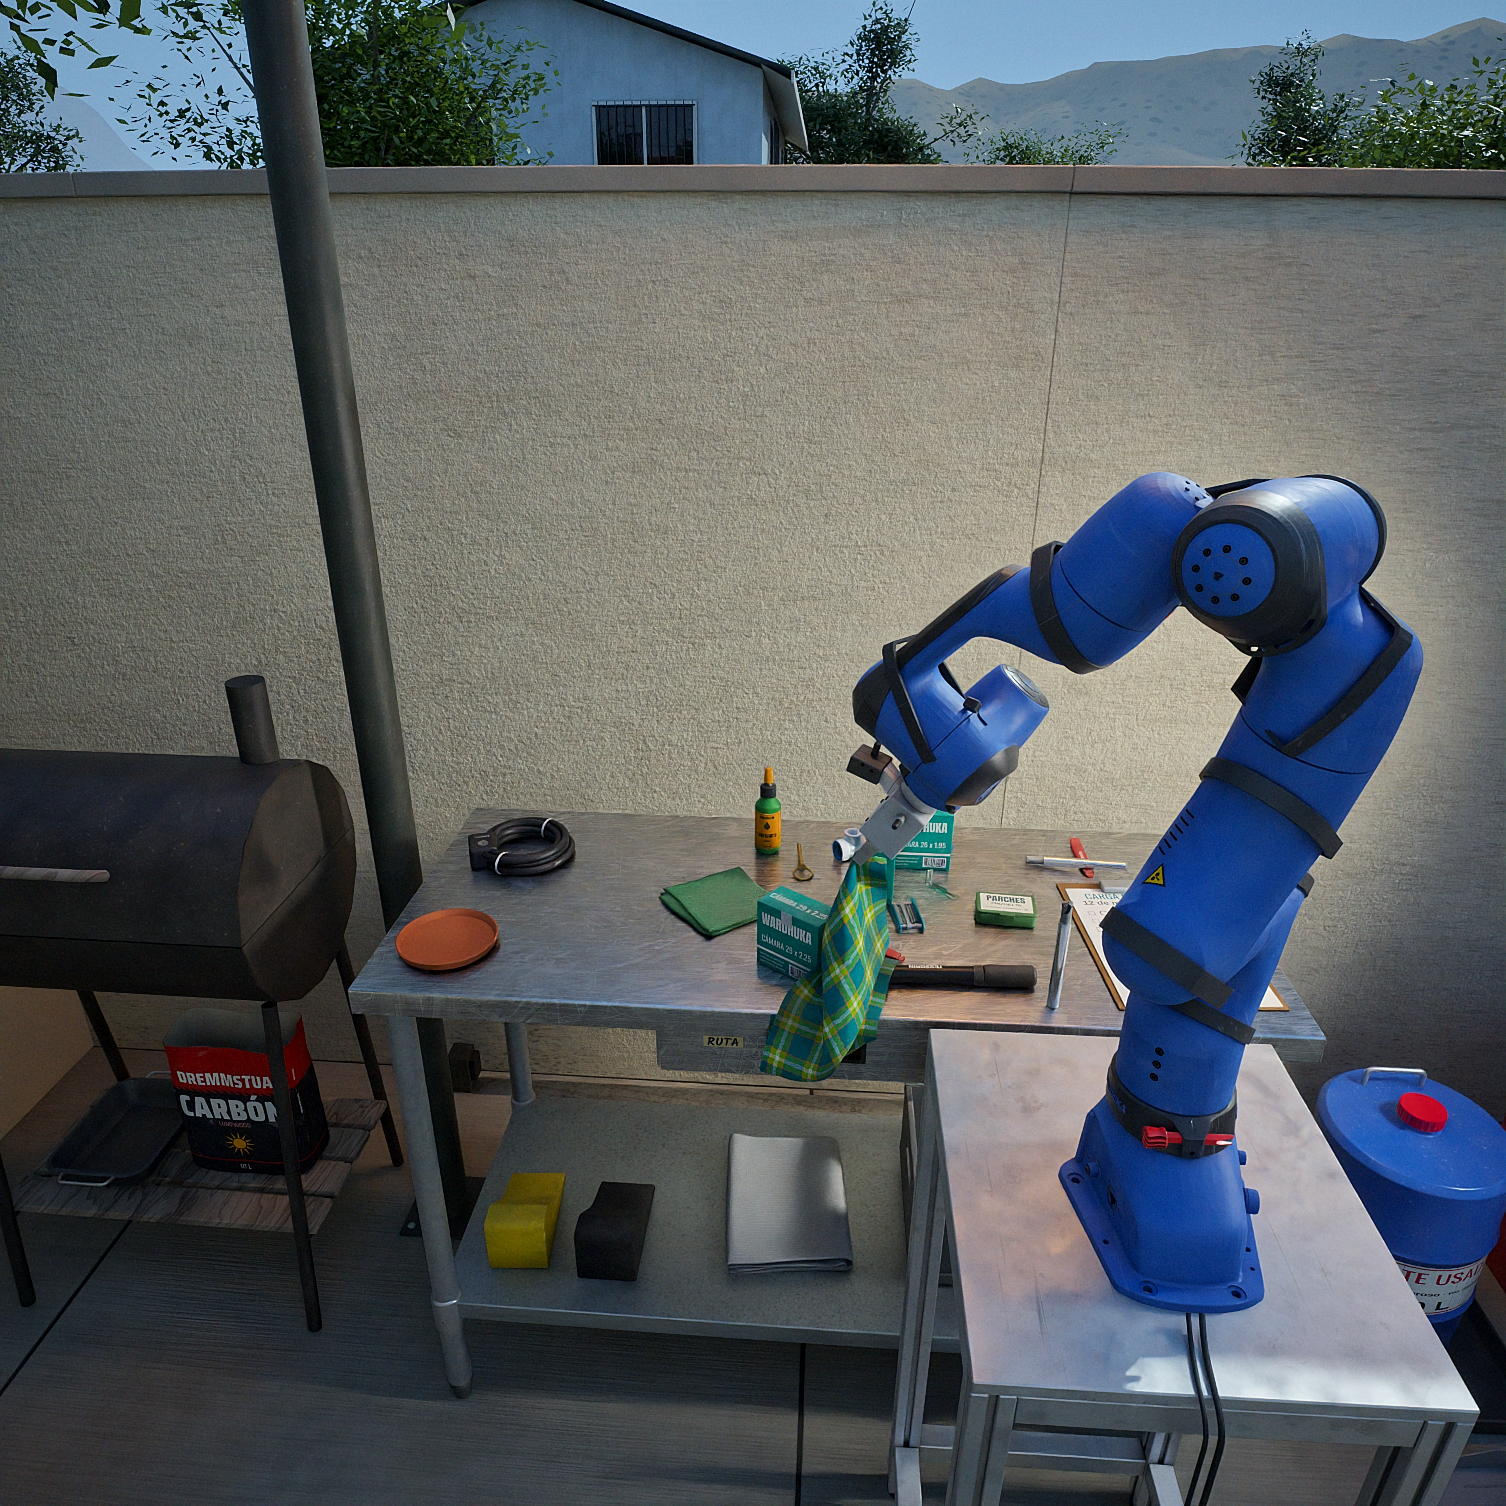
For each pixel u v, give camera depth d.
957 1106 1.177
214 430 1.964
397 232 1.803
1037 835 1.810
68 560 2.090
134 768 1.659
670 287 1.807
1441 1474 0.882
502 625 2.079
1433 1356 0.894
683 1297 1.692
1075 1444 1.573
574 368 1.873
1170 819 2.141
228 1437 1.708
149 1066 2.538
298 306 1.429
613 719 2.143
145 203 1.812
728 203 1.748
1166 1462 1.544
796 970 1.414
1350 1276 0.970
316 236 1.402
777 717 2.115
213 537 2.049
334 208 1.794
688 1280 1.722
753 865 1.709
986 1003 1.379
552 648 2.090
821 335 1.820
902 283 1.778
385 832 1.757
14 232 1.846
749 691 2.097
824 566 1.984
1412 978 2.251
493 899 1.608
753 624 2.040
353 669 1.642
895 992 1.400
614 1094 2.460
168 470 2.001
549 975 1.430
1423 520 1.869
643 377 1.870
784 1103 2.436
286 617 2.105
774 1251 1.748
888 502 1.927
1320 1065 2.359
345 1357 1.843
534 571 2.029
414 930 1.516
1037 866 1.711
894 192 1.723
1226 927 0.844
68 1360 1.828
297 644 2.127
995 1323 0.926
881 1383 1.808
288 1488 1.635
